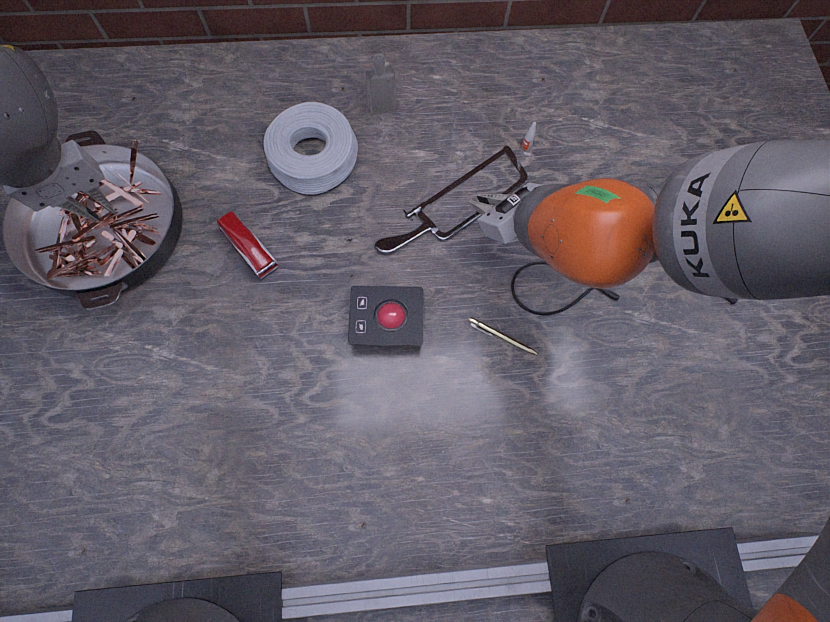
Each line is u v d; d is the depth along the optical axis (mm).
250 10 1141
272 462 845
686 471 860
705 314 950
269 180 1013
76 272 929
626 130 1075
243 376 889
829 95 1120
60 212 952
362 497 832
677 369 915
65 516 810
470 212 1003
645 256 601
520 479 848
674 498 845
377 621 777
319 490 833
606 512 835
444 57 1123
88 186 766
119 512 814
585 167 1044
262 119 1058
